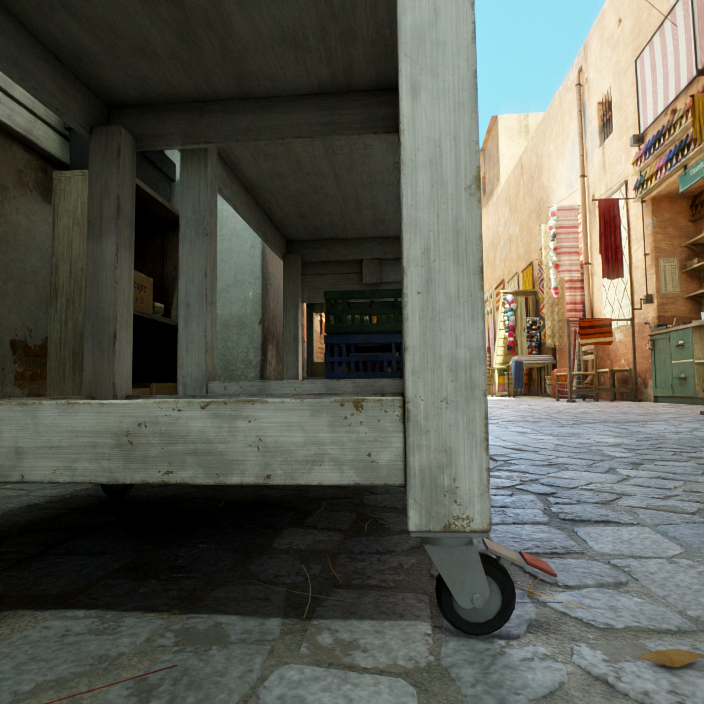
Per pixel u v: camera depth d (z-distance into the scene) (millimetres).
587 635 419
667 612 452
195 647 401
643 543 653
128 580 548
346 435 414
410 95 422
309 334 2889
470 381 402
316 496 973
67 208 1577
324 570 580
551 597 483
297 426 418
